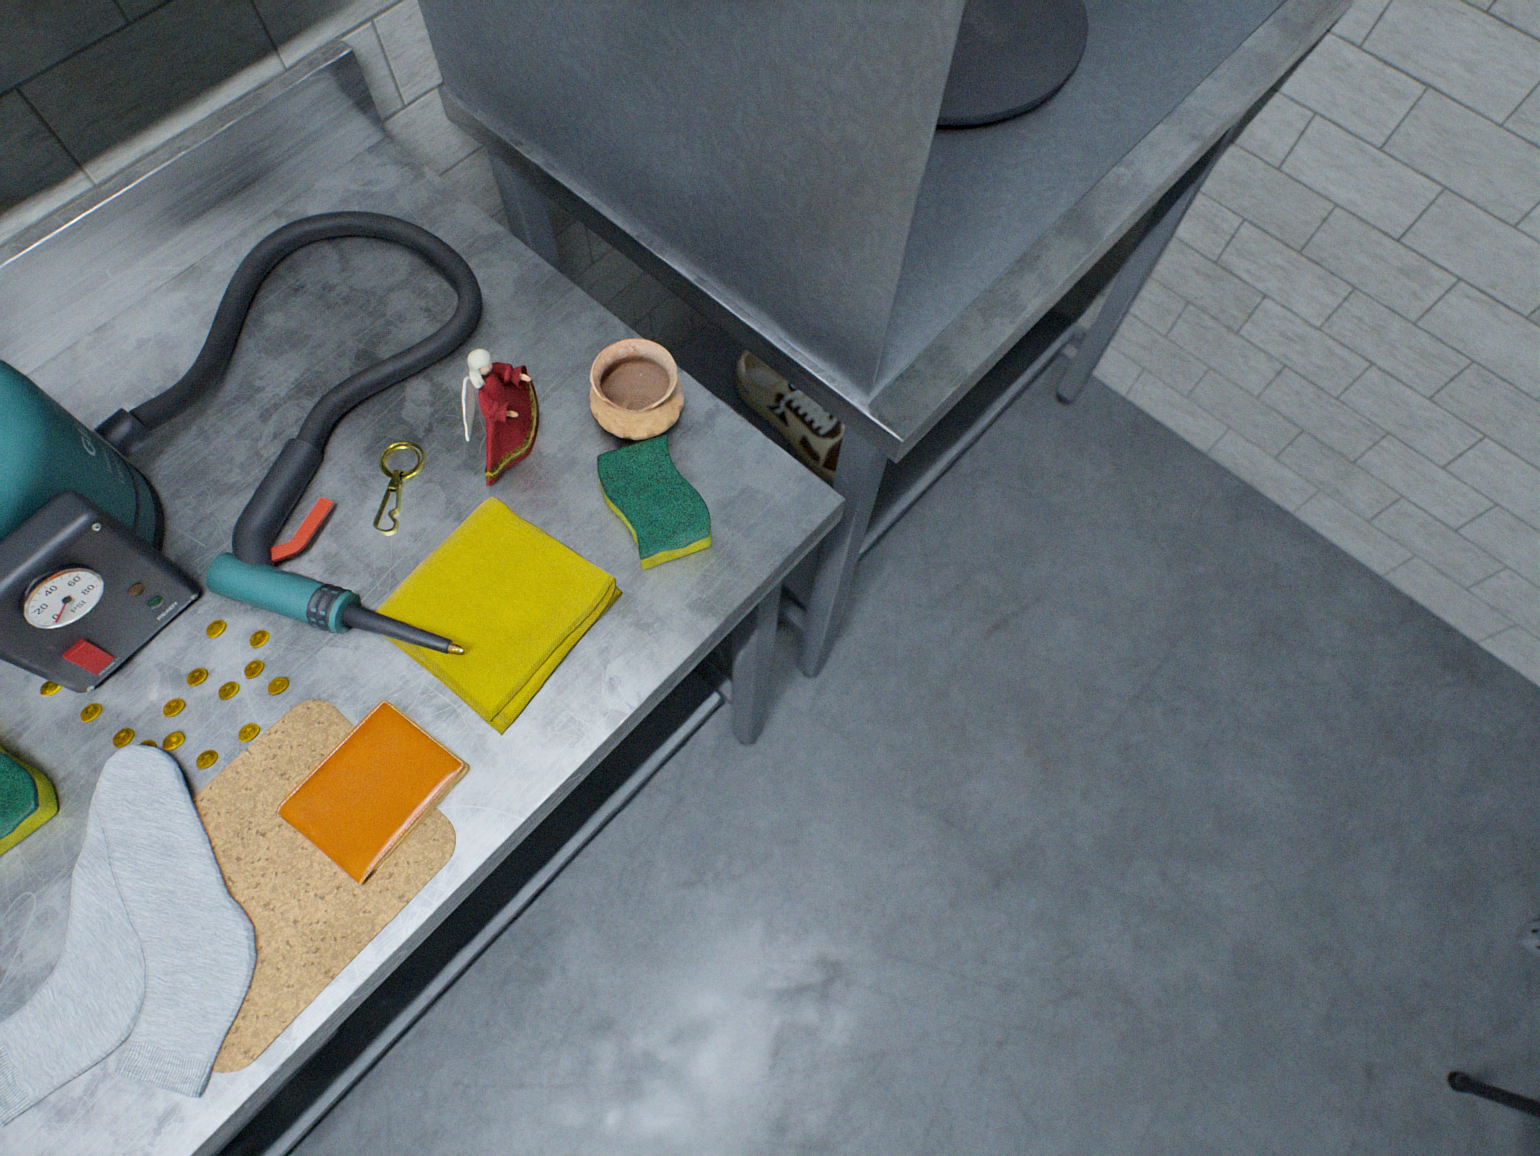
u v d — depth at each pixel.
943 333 0.908
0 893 0.690
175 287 0.903
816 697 1.697
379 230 0.917
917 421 0.868
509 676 0.748
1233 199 1.494
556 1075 1.453
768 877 1.574
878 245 0.706
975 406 1.709
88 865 0.685
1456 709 1.723
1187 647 1.754
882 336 0.784
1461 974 1.547
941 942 1.543
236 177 0.890
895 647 1.738
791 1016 1.494
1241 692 1.723
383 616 0.753
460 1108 1.432
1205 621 1.776
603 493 0.817
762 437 0.857
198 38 0.803
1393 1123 1.460
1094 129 1.013
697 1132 1.429
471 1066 1.454
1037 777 1.652
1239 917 1.571
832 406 0.903
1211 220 1.546
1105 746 1.677
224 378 0.865
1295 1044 1.499
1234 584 1.807
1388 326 1.463
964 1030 1.493
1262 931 1.564
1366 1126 1.457
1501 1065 1.496
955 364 0.894
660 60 0.732
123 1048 0.653
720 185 0.794
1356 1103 1.469
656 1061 1.464
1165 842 1.615
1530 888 1.603
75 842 0.705
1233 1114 1.458
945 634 1.751
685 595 0.795
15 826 0.685
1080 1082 1.469
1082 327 1.911
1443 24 1.148
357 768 0.711
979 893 1.574
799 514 0.828
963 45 1.022
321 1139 1.412
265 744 0.734
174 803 0.702
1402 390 1.522
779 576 0.831
